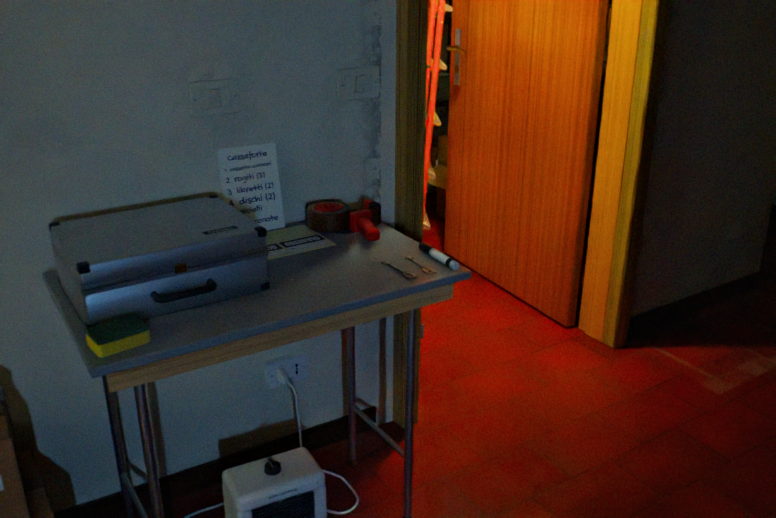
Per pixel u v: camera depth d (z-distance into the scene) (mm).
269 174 1842
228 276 1475
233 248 1461
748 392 2511
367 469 2135
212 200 1659
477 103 3204
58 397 1749
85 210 1646
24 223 1585
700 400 2467
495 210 3225
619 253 2681
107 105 1600
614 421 2358
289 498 1837
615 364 2688
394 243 1783
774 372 2632
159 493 1460
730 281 3184
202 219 1541
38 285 1642
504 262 3233
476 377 2604
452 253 3600
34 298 1646
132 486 1745
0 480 1438
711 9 2556
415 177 2040
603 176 2671
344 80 1877
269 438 2123
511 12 2896
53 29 1494
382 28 1897
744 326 2964
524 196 3030
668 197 2758
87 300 1332
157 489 1452
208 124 1735
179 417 1944
